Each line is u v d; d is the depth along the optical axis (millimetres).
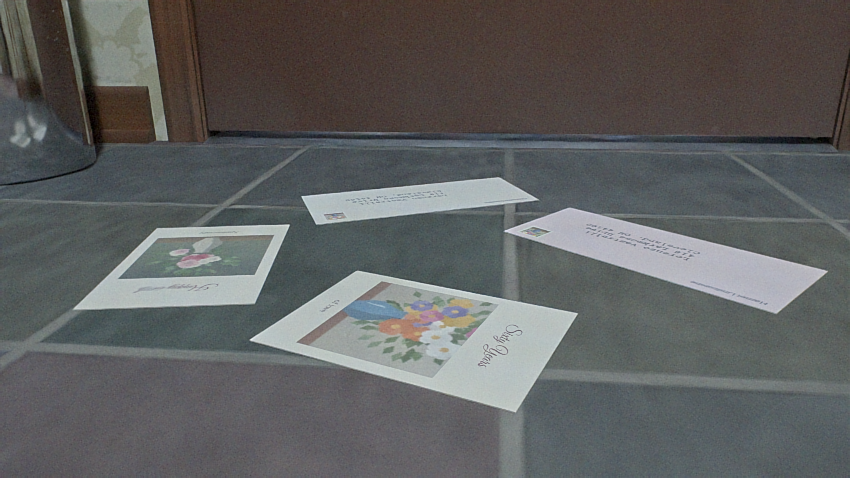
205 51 989
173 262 540
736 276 499
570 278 501
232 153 947
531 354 391
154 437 321
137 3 976
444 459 303
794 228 605
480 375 370
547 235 592
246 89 1002
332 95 989
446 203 692
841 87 899
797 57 893
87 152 867
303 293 481
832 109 910
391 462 301
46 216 668
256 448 312
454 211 667
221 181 794
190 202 710
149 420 334
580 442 313
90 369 383
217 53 988
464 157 903
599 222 626
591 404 343
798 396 348
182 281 502
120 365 386
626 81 931
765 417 331
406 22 940
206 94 1012
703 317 436
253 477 293
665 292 475
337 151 951
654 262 527
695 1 885
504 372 372
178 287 492
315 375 373
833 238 578
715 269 512
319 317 441
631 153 914
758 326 423
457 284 493
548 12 912
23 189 770
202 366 384
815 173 796
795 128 925
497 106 965
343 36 957
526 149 948
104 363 389
